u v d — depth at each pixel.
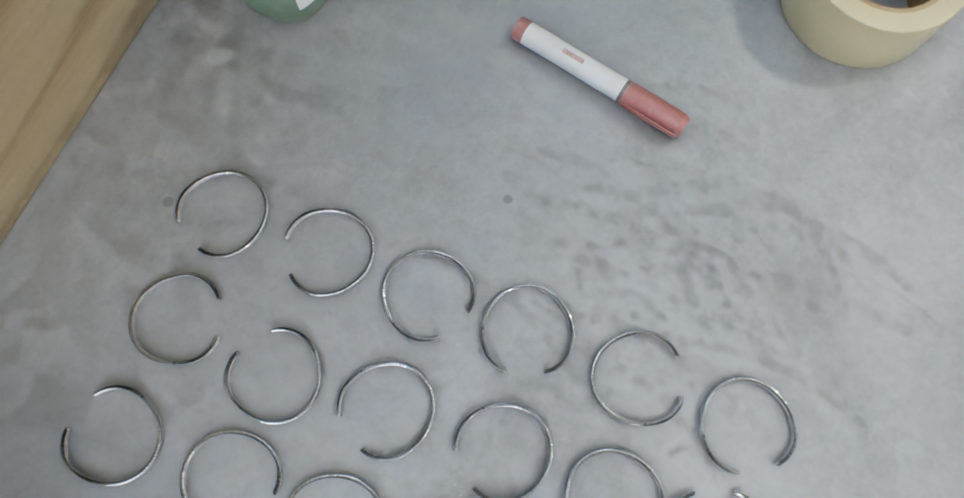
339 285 0.490
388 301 0.488
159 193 0.505
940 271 0.496
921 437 0.469
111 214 0.501
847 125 0.522
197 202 0.504
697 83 0.529
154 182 0.507
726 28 0.540
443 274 0.493
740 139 0.519
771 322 0.487
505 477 0.461
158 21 0.537
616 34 0.538
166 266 0.492
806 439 0.468
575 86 0.527
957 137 0.520
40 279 0.490
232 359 0.473
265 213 0.497
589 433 0.468
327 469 0.461
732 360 0.480
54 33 0.460
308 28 0.537
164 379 0.474
